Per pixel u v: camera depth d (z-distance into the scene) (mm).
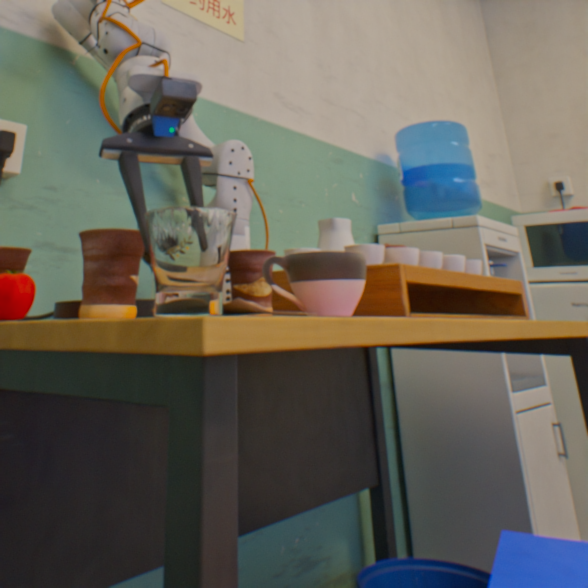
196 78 697
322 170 1711
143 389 502
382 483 1402
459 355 1562
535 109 3031
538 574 742
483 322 793
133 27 812
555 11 3104
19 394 848
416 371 1623
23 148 987
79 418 904
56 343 544
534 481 1431
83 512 874
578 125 2881
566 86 2965
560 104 2960
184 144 686
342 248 1043
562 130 2921
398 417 1626
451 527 1472
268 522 1127
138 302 759
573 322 1078
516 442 1429
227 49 1526
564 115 2934
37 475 839
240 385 1162
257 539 1186
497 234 1697
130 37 803
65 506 857
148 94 685
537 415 1552
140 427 977
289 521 1261
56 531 840
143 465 964
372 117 2035
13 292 705
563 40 3036
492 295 1189
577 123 2886
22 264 804
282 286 951
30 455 839
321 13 1960
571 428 2078
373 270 854
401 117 2210
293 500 1189
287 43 1752
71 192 1070
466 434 1503
